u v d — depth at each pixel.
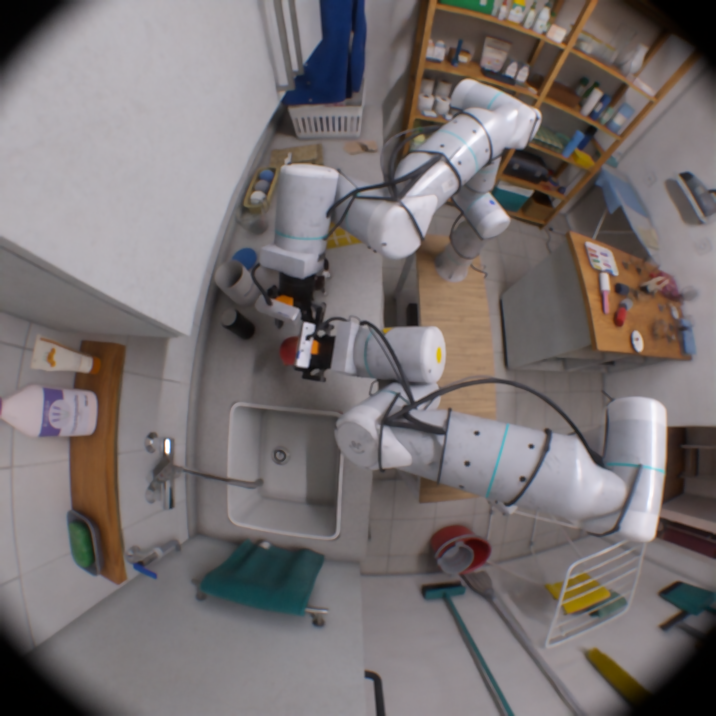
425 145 0.328
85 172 0.093
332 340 0.540
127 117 0.107
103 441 0.290
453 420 0.313
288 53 0.276
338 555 0.675
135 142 0.126
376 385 0.800
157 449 0.527
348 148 1.042
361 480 0.736
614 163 1.171
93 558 0.220
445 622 0.867
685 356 0.831
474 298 1.046
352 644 0.319
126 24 0.061
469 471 0.268
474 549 1.337
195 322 0.764
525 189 1.634
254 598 0.381
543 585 0.927
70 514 0.236
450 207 2.037
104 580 0.269
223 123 0.238
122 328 0.238
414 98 1.068
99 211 0.116
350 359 0.470
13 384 0.185
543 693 0.328
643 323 0.869
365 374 0.483
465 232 0.788
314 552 0.628
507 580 1.142
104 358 0.321
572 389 1.686
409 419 0.321
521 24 0.549
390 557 1.428
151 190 0.165
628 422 0.202
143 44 0.082
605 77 0.672
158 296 0.207
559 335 1.127
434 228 1.976
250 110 0.291
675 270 0.927
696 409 0.765
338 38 0.539
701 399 0.739
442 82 1.052
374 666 0.607
